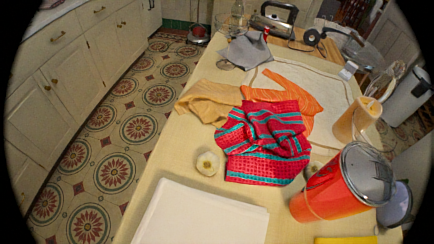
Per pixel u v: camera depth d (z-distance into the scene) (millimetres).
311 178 282
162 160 386
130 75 1769
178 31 2426
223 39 729
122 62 1553
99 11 1035
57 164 1110
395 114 1641
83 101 1198
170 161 387
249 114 457
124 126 1396
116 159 1222
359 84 1315
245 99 523
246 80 576
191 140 424
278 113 481
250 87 543
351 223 334
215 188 362
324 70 686
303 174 399
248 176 370
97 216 975
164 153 396
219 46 690
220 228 282
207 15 2217
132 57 1684
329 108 546
